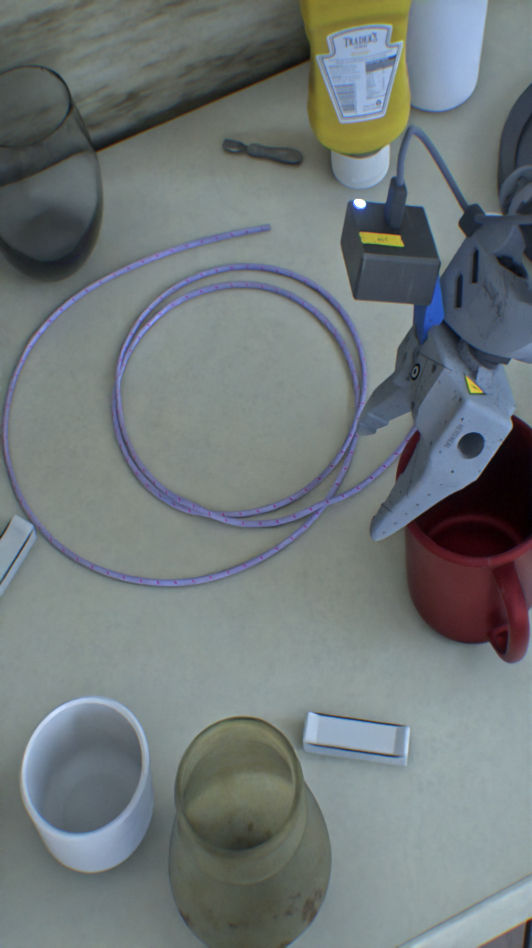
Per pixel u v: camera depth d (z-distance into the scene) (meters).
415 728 0.854
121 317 1.019
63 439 0.973
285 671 0.878
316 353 0.991
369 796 0.836
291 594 0.903
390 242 0.752
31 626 0.906
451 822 0.825
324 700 0.867
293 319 1.006
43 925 0.815
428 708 0.859
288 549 0.919
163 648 0.892
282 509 0.933
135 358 1.001
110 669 0.888
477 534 0.909
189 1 1.064
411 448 0.848
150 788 0.809
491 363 0.774
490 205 1.042
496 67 1.107
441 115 1.087
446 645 0.878
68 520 0.942
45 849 0.836
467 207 0.770
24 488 0.956
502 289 0.753
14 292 1.037
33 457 0.968
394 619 0.889
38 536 0.938
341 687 0.870
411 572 0.867
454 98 1.081
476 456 0.772
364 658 0.878
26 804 0.791
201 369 0.992
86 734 0.837
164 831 0.835
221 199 1.064
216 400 0.978
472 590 0.834
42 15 1.022
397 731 0.843
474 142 1.072
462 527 0.913
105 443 0.969
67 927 0.813
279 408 0.971
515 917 0.825
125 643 0.896
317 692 0.870
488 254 0.763
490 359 0.769
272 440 0.959
